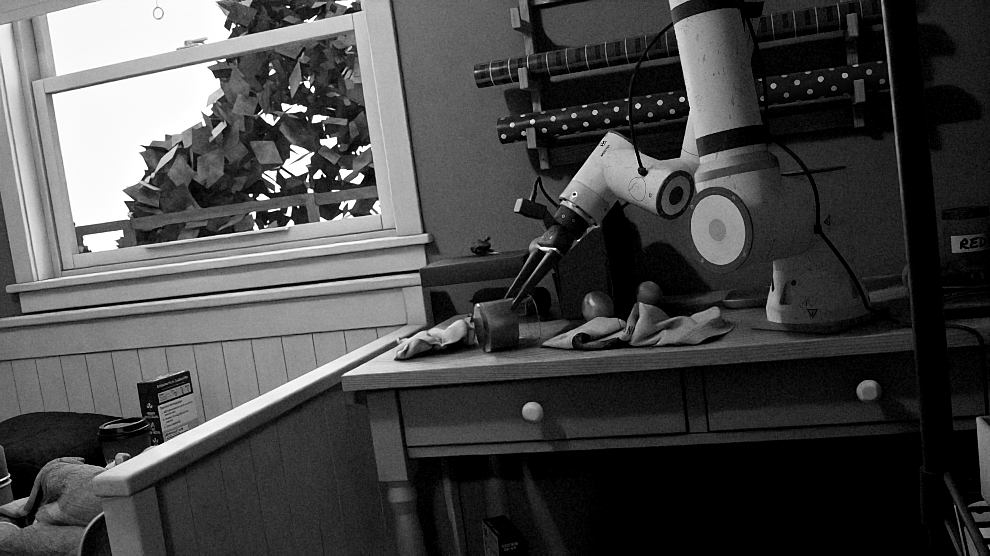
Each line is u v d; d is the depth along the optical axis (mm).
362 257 2067
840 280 1330
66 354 2249
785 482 1884
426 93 1988
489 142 1964
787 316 1351
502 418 1465
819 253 1329
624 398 1405
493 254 1826
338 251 2060
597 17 1866
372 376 1478
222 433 1230
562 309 1732
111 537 1073
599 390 1415
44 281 2301
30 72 2349
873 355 1296
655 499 1965
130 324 2182
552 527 2039
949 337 1231
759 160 1244
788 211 1264
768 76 1790
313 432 1495
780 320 1363
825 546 1691
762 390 1346
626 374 1399
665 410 1390
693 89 1278
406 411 1510
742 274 1854
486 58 1941
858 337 1265
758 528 1912
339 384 1595
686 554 1962
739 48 1258
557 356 1413
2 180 2319
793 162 1798
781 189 1265
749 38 1411
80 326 2224
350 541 1575
